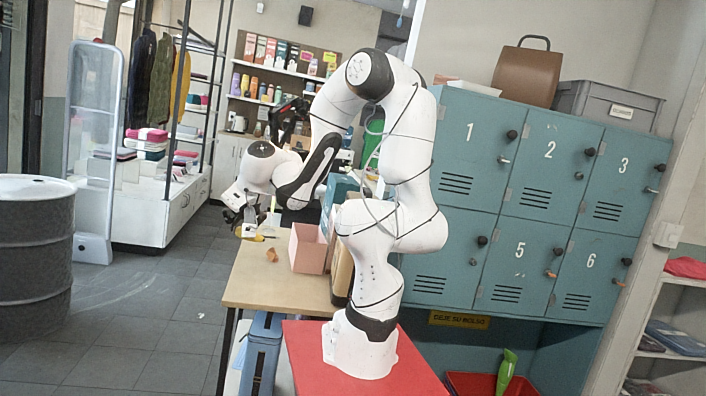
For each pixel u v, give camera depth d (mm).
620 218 1409
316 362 880
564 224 1377
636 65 1608
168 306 2457
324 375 842
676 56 1439
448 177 1266
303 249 1521
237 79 4737
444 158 1248
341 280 1304
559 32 1530
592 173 1347
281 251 1721
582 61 1574
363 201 755
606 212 1394
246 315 2542
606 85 1321
